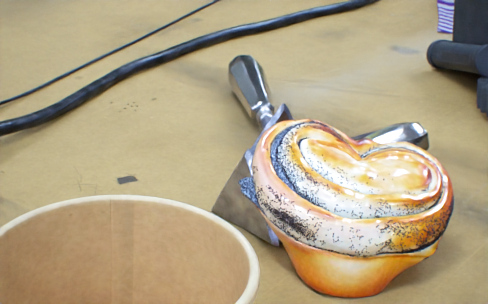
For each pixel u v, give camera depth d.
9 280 0.355
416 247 0.477
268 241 0.516
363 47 0.812
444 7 0.917
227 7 0.889
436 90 0.735
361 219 0.467
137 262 0.385
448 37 0.847
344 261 0.469
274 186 0.473
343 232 0.462
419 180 0.483
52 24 0.820
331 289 0.476
